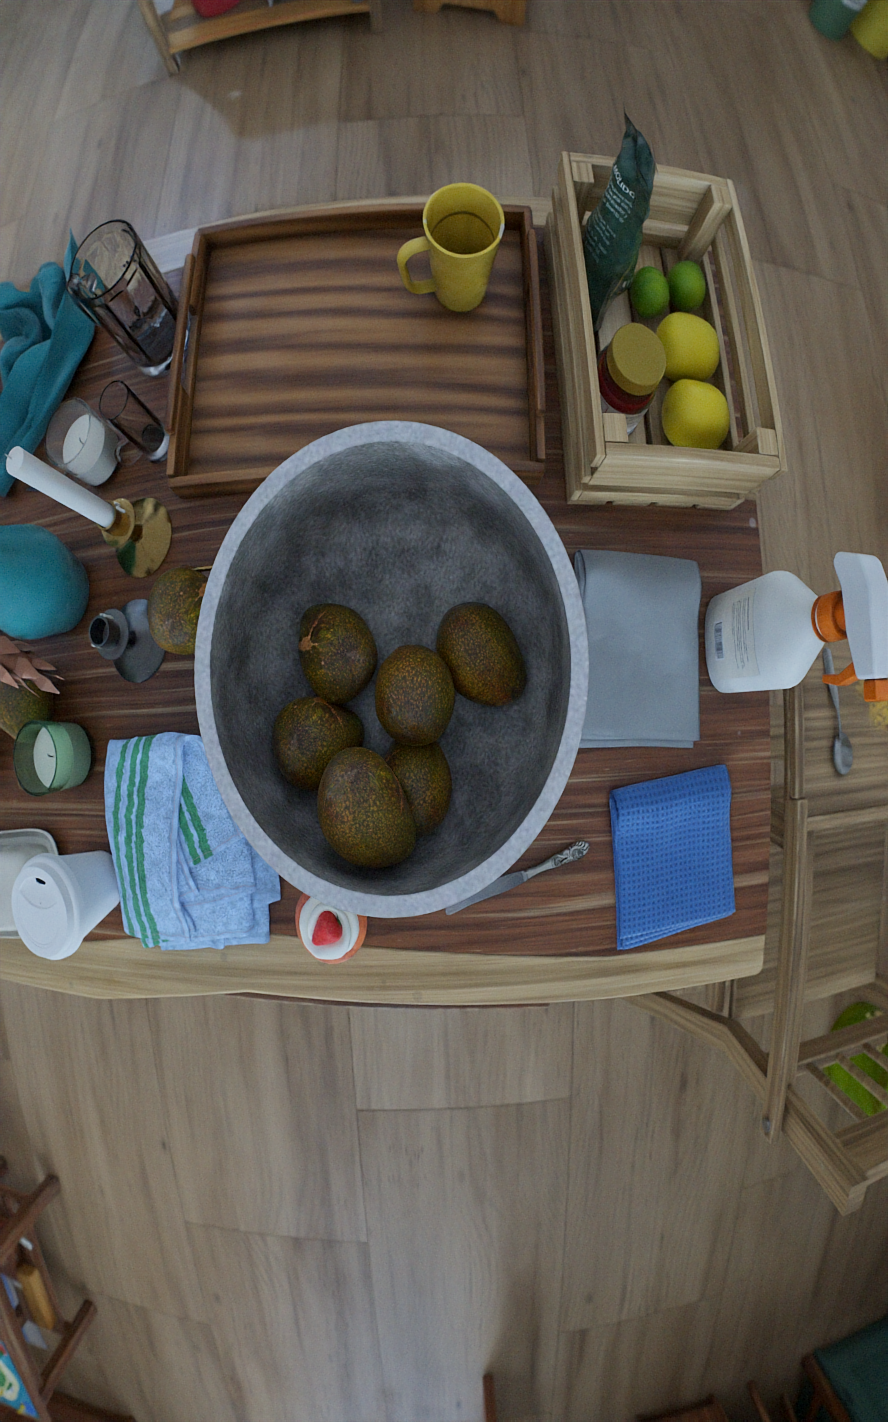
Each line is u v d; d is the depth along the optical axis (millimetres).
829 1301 1324
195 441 566
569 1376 1324
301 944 574
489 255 475
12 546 437
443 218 498
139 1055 1324
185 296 519
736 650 501
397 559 551
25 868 448
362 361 566
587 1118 1324
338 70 1324
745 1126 1324
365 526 534
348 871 452
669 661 564
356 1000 574
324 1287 1324
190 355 556
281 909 574
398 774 477
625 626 564
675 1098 1324
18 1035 1324
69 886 459
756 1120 1324
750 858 574
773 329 1324
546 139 1324
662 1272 1324
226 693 434
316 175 1324
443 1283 1324
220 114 1324
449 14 1324
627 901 566
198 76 1324
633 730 567
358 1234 1324
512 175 1324
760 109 1324
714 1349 1324
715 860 567
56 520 574
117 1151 1324
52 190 1324
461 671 485
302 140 1324
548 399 574
